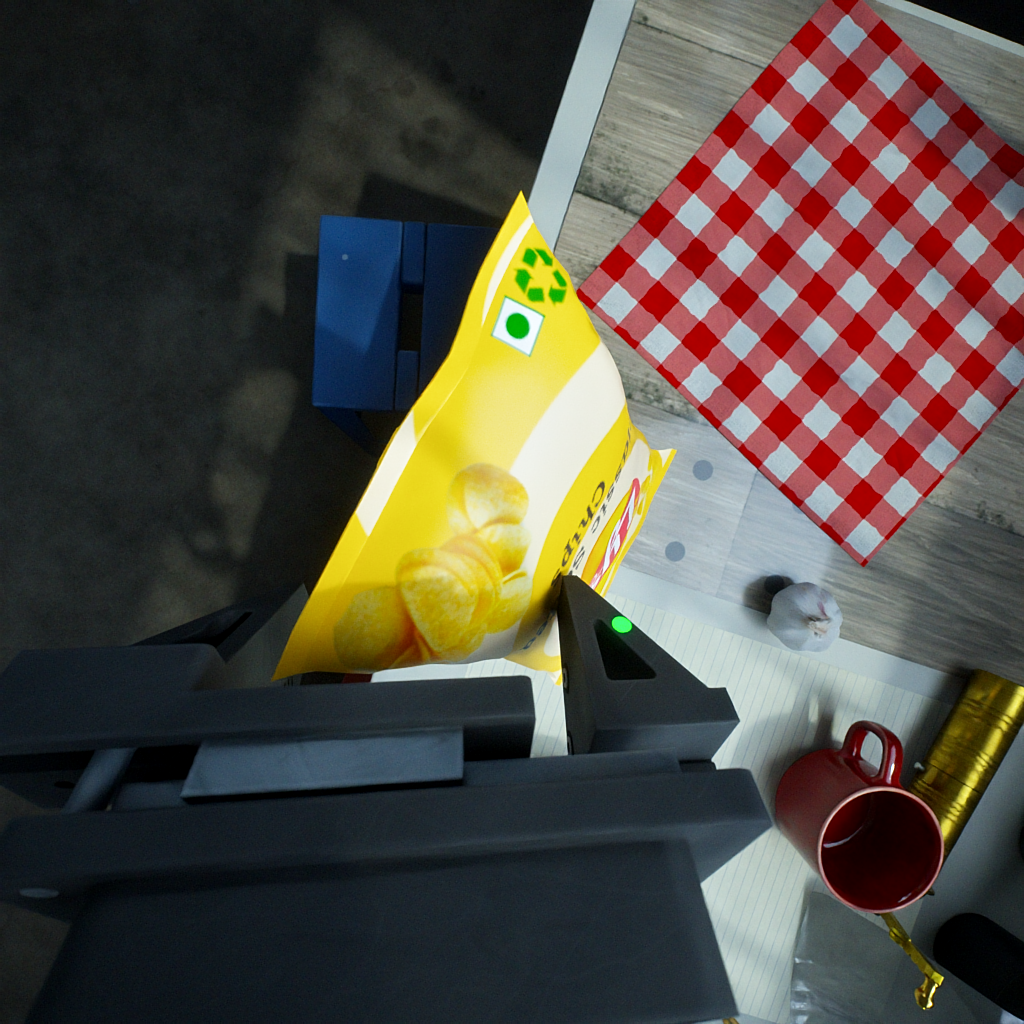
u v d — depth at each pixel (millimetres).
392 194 1083
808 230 370
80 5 1052
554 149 366
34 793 81
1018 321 377
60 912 69
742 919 391
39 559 1090
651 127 365
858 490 378
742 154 367
